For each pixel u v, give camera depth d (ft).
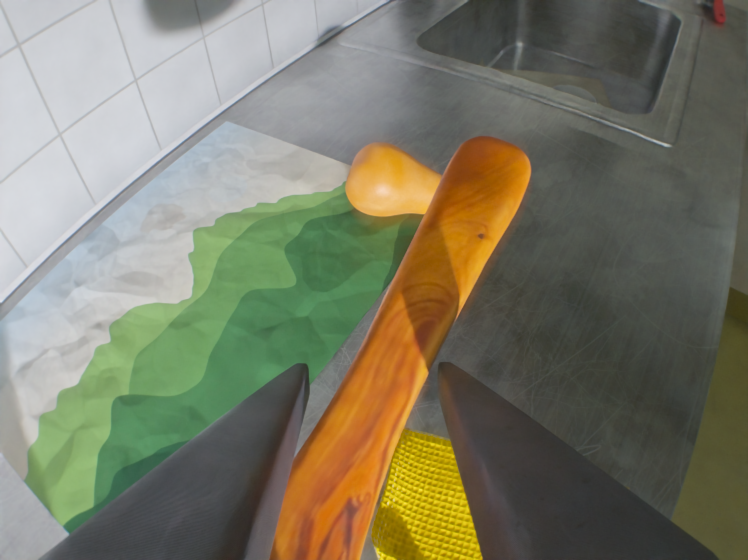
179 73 1.727
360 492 0.441
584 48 3.197
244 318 1.365
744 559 3.298
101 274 1.481
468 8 2.693
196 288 1.433
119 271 1.485
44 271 1.502
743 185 3.829
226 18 1.789
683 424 1.122
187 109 1.841
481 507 0.311
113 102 1.537
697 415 1.133
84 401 1.212
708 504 3.634
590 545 0.228
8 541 0.969
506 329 1.319
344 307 1.377
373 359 0.498
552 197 1.619
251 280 1.444
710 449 3.938
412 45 2.274
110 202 1.690
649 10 2.763
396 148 1.461
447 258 0.565
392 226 1.555
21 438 1.139
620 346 1.270
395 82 2.077
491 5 2.938
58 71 1.303
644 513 0.251
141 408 1.202
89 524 0.239
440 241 0.578
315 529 0.421
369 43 2.299
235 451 0.339
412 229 1.544
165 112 1.754
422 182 1.452
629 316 1.326
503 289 1.398
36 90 1.266
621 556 0.216
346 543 0.417
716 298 1.348
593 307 1.350
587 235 1.513
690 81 2.108
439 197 0.626
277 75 2.159
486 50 3.123
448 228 0.591
